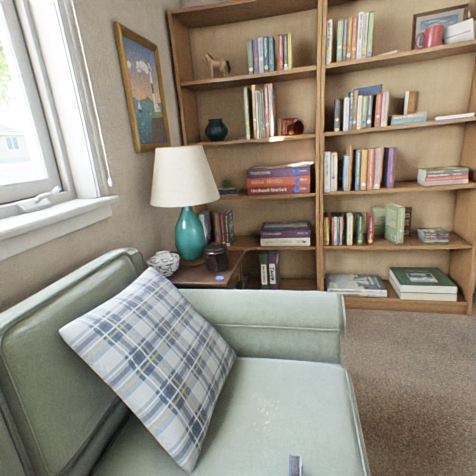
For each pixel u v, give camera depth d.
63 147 1.368
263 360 1.211
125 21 1.689
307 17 2.269
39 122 1.303
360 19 1.974
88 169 1.382
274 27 2.315
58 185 1.377
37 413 0.794
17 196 1.199
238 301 1.271
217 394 1.016
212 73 2.279
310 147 2.464
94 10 1.460
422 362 1.869
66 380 0.849
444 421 1.523
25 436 0.779
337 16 2.239
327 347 1.208
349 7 2.217
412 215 2.465
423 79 2.245
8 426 0.744
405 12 2.176
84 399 0.889
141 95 1.770
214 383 1.013
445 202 2.407
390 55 1.979
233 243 2.541
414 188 2.133
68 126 1.349
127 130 1.653
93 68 1.427
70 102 1.322
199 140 2.568
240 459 0.864
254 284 2.688
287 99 2.409
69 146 1.370
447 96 2.247
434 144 2.326
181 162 1.546
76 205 1.271
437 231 2.260
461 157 2.310
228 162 2.600
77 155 1.374
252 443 0.905
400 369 1.823
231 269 1.657
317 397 1.021
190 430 0.872
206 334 1.114
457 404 1.606
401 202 2.454
